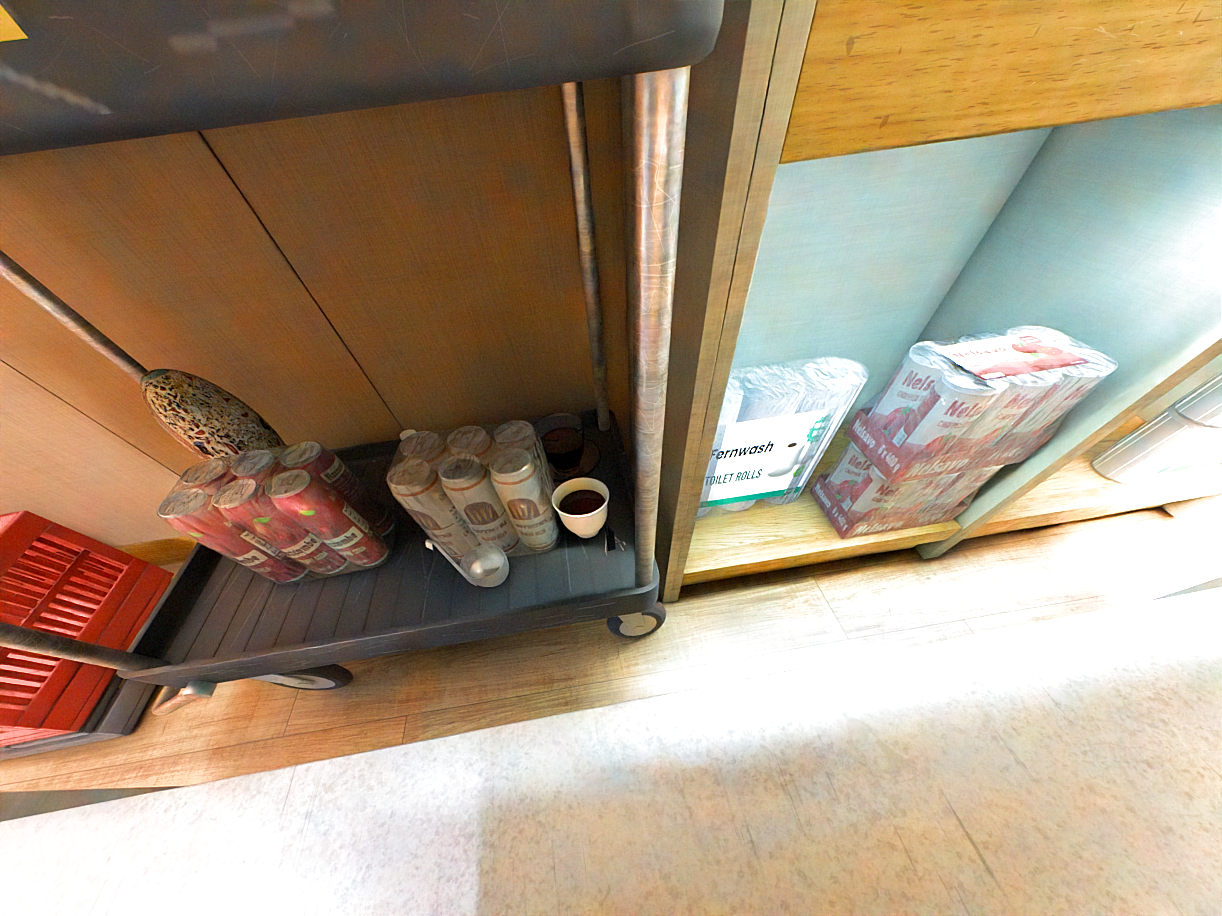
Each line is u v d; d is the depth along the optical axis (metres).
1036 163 0.396
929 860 0.225
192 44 0.082
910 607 0.584
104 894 0.246
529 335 0.482
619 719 0.285
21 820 0.275
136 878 0.249
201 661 0.360
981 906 0.212
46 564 0.503
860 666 0.295
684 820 0.246
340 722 0.546
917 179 0.398
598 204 0.383
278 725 0.550
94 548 0.553
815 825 0.239
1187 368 0.327
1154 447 0.519
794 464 0.509
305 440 0.562
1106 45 0.157
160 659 0.392
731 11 0.146
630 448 0.675
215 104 0.089
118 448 0.528
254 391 0.489
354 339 0.455
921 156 0.382
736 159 0.168
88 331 0.368
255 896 0.239
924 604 0.585
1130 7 0.149
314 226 0.364
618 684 0.548
